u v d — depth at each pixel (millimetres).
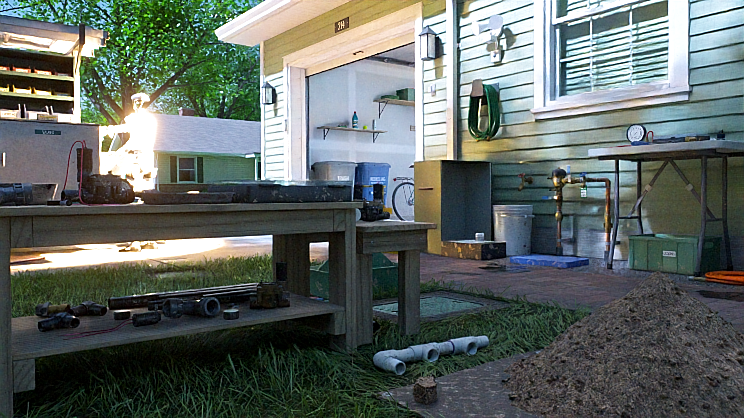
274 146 7893
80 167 1291
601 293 2642
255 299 1618
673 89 3643
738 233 3398
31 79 4227
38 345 1241
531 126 4553
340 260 1666
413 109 9608
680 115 3648
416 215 4647
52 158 4035
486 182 4799
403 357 1539
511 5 4681
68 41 4394
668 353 1192
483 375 1437
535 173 4522
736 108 3397
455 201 4927
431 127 5452
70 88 4383
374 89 9113
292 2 6539
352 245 1660
